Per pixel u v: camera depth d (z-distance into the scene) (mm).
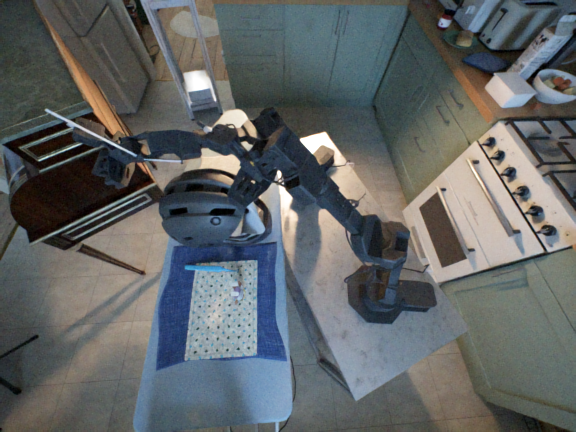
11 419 1160
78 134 442
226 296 633
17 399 1197
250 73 1956
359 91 2165
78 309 1407
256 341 583
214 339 583
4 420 1157
